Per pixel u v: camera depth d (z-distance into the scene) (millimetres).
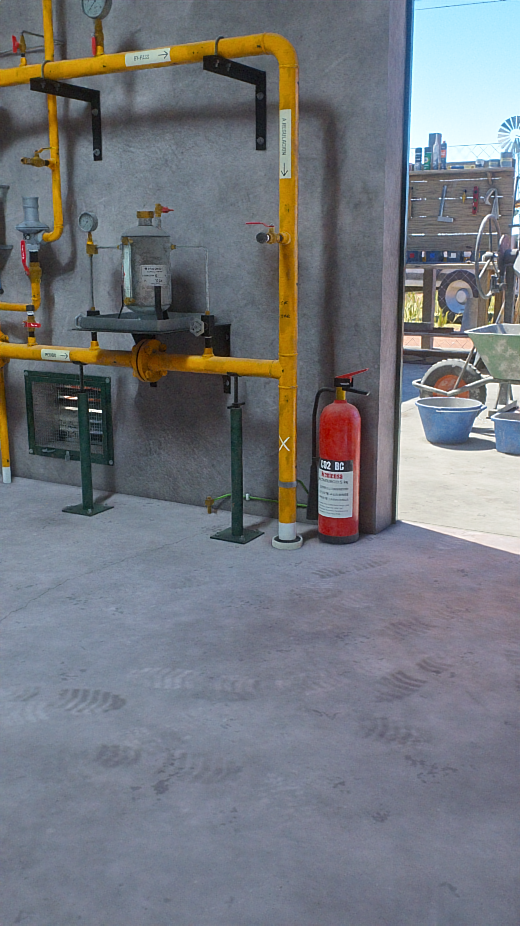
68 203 3594
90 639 2360
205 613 2524
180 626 2438
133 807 1650
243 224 3223
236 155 3182
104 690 2087
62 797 1681
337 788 1705
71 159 3544
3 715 1978
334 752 1827
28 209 3478
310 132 3027
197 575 2818
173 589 2703
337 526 3089
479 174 7762
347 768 1771
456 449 4552
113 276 3556
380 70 2868
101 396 3693
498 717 1960
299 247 3132
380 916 1379
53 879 1463
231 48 2806
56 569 2876
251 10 3045
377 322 3044
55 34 3463
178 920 1372
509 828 1586
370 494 3186
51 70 3163
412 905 1401
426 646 2309
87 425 3443
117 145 3423
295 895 1424
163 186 3358
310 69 2983
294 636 2372
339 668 2191
